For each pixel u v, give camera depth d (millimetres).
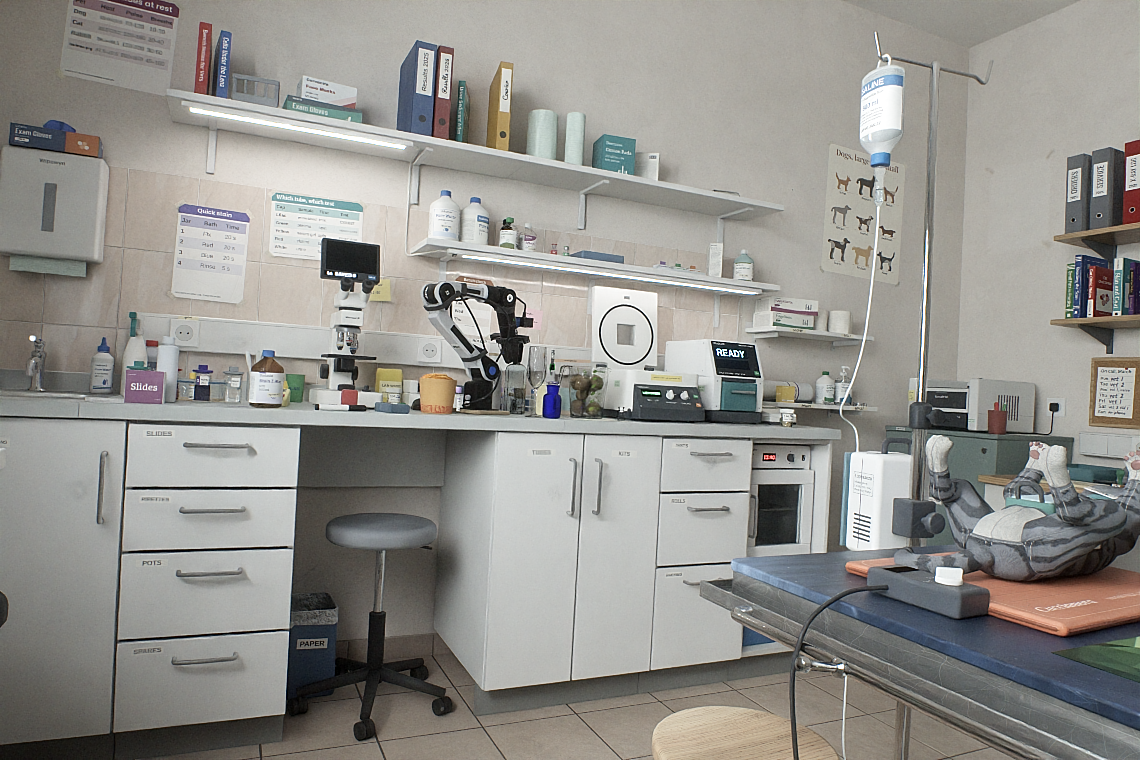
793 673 840
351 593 2558
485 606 2161
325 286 2506
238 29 2390
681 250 3094
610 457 2296
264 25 2422
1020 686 674
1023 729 640
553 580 2220
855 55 3502
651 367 2996
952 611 822
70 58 2195
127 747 1818
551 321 2853
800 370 3375
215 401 2098
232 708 1855
